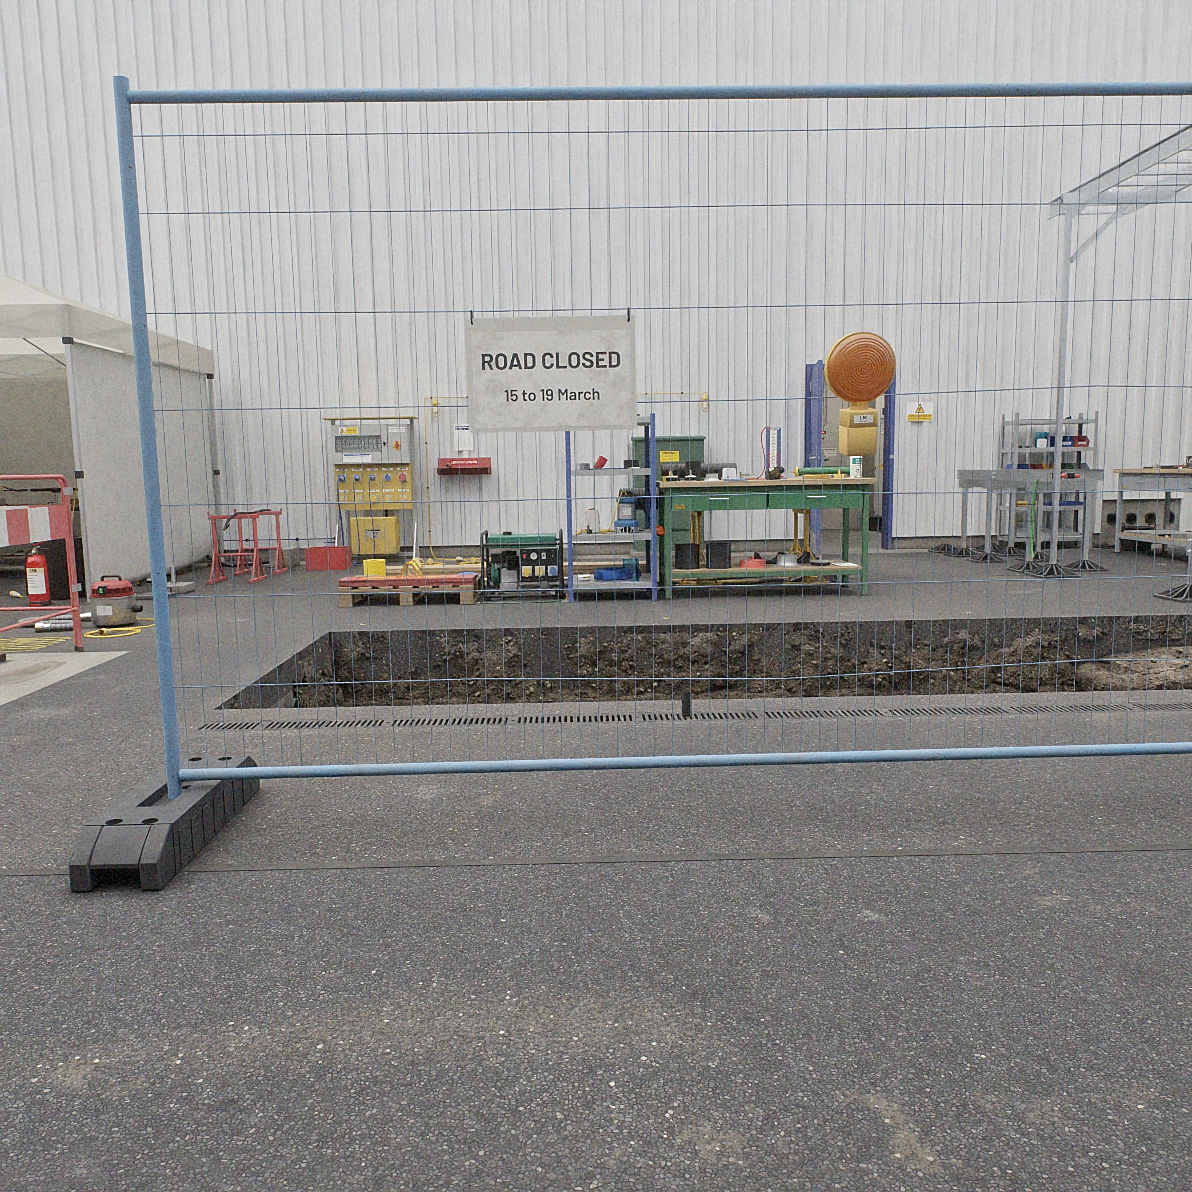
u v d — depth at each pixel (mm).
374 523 10669
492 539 7488
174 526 9613
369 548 10705
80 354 7842
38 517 5246
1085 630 6269
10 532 4982
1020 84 2558
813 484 7267
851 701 4156
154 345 9066
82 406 7849
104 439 8207
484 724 3894
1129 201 8041
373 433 10585
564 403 2636
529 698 6231
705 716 3954
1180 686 5688
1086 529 8816
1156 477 10270
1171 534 9495
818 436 10226
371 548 10705
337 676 6245
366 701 6244
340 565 10135
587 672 6251
